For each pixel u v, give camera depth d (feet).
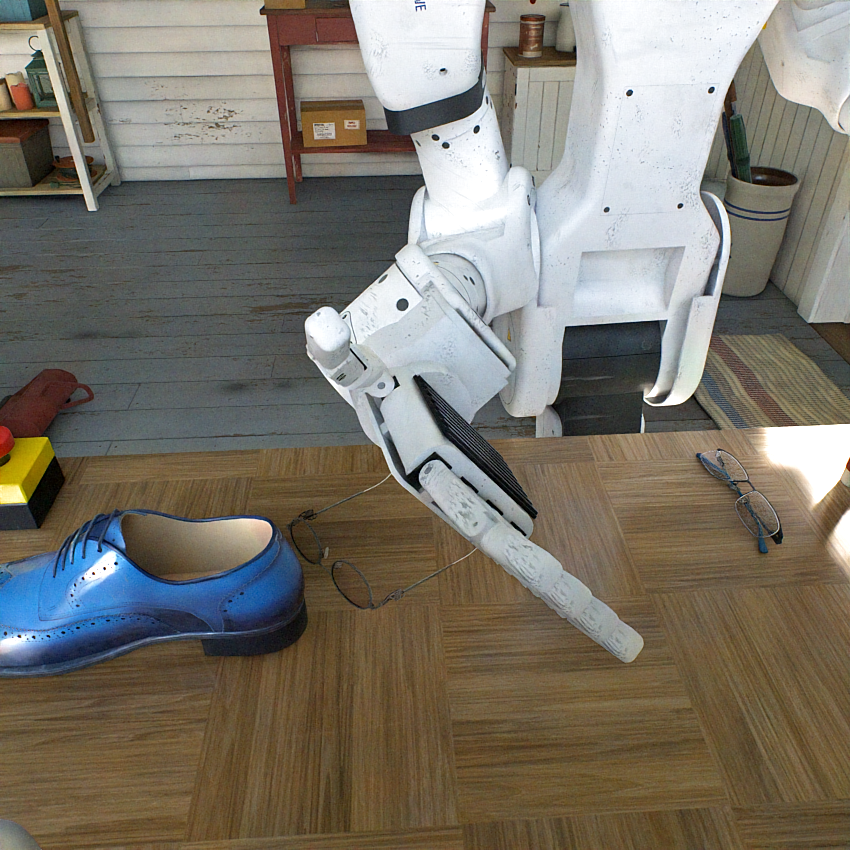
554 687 1.691
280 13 9.966
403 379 1.177
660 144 2.152
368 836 1.426
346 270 9.602
